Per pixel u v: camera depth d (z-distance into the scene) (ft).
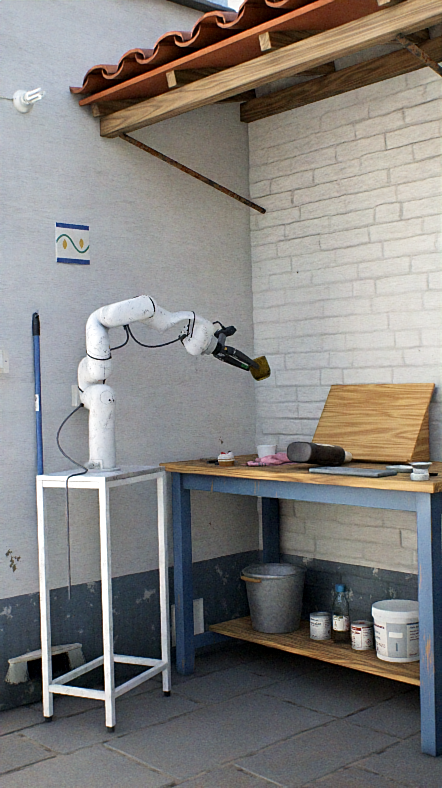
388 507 10.019
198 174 13.001
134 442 12.673
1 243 11.349
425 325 11.913
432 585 9.571
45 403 11.748
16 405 11.473
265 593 12.437
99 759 9.769
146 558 12.792
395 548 12.367
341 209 12.867
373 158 12.441
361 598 12.805
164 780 9.210
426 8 8.541
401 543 12.291
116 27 12.536
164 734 10.431
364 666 10.969
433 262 11.797
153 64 11.508
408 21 8.691
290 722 10.696
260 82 10.272
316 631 12.126
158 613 12.927
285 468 11.397
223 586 13.752
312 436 13.380
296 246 13.481
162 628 11.692
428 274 11.864
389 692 11.637
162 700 11.572
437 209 11.738
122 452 12.538
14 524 11.440
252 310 14.198
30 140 11.633
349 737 10.193
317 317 13.257
